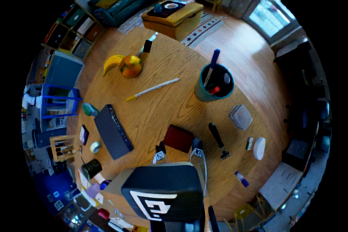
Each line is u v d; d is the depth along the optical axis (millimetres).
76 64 770
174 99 265
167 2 436
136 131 282
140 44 249
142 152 288
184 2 425
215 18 797
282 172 777
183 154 281
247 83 914
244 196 1098
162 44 247
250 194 1090
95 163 286
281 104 883
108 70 259
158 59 254
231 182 285
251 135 262
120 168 304
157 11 444
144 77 262
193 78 255
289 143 928
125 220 381
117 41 933
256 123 256
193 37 884
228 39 851
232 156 273
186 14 480
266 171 1022
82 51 798
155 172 52
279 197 487
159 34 241
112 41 933
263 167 1017
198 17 620
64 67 538
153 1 769
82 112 292
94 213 1067
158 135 279
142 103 271
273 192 694
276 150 970
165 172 51
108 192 156
